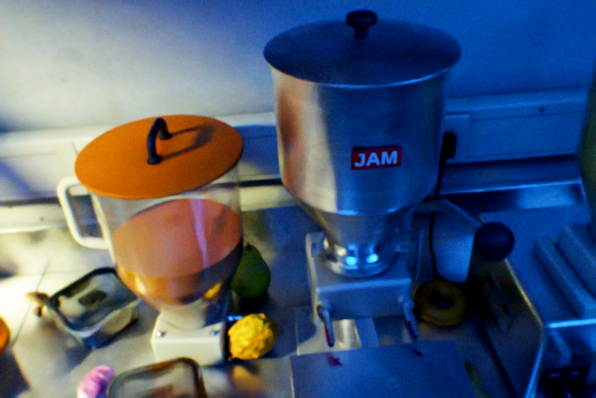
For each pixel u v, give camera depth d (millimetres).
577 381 706
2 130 869
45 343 872
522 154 929
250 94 874
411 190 591
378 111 523
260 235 1007
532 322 679
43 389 801
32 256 986
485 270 816
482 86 903
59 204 953
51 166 860
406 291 704
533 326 677
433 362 654
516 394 764
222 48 829
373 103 518
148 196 607
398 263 723
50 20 785
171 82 851
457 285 905
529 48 875
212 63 841
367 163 551
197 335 799
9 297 961
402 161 562
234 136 712
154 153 654
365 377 640
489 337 826
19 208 950
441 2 822
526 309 692
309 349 829
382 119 529
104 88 847
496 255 482
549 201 1025
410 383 631
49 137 846
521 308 706
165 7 789
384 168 561
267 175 905
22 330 897
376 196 579
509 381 781
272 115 878
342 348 828
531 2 834
